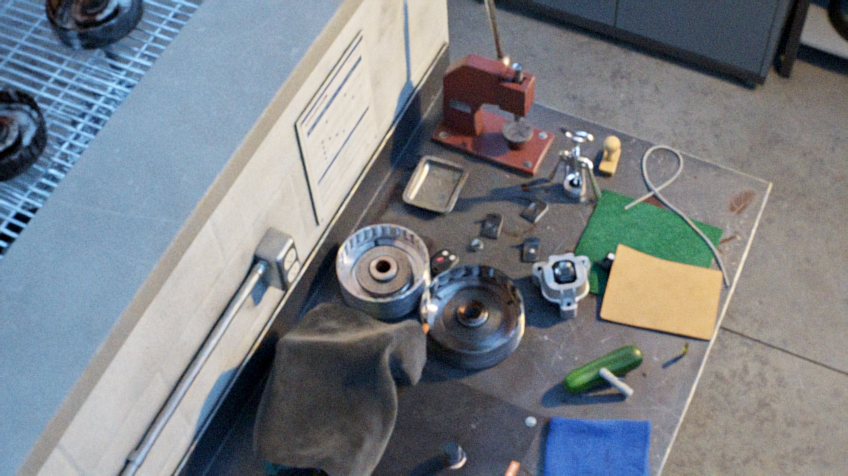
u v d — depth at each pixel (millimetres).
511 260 2143
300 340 1861
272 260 1825
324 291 2125
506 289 2065
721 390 2920
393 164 2282
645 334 2038
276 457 1804
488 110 2353
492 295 2078
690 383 1977
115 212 1583
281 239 1843
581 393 1979
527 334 2052
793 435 2833
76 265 1535
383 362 1856
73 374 1439
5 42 3797
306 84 1799
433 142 2313
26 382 1434
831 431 2831
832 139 3369
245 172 1709
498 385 1997
